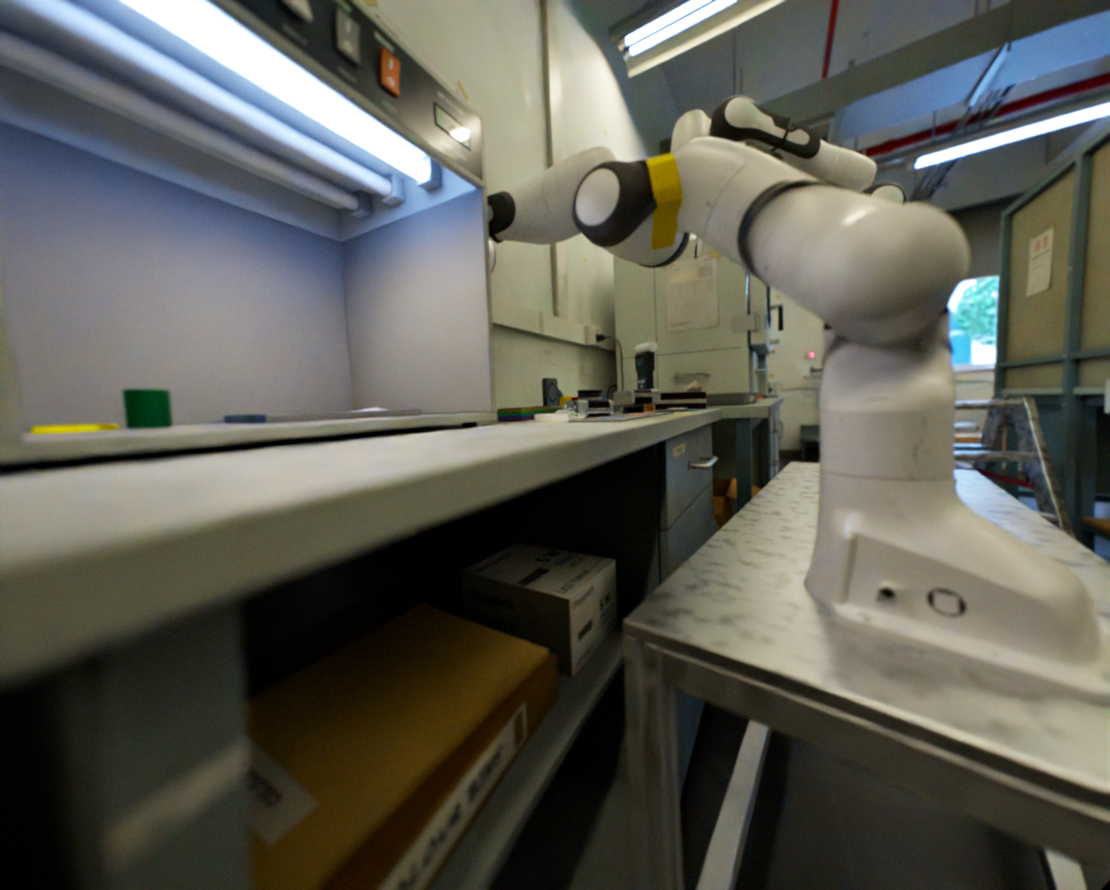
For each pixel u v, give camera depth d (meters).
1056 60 2.211
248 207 0.637
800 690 0.321
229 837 0.152
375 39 0.445
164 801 0.137
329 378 0.744
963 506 0.388
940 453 0.381
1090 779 0.240
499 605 0.596
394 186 0.655
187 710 0.141
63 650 0.099
